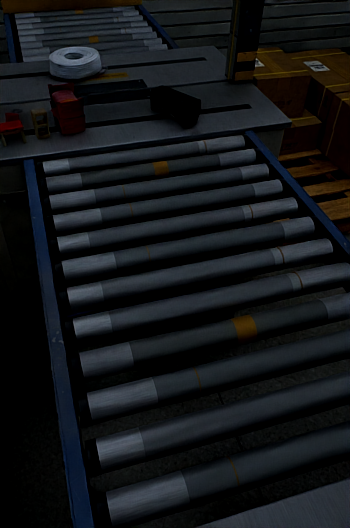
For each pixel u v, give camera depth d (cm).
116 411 68.0
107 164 117.2
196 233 100.5
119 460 62.5
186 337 76.3
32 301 153.4
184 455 150.3
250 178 114.0
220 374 71.5
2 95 141.4
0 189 121.7
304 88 250.0
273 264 91.3
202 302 82.3
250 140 131.2
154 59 164.8
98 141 122.2
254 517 56.7
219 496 60.1
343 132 244.1
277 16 290.2
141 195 108.0
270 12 287.3
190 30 280.9
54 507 138.2
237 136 125.5
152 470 146.6
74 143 121.2
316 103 262.1
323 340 76.3
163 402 69.8
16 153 117.1
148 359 74.6
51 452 150.2
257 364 72.9
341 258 99.2
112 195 106.2
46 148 119.1
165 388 69.6
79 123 123.5
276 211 103.3
